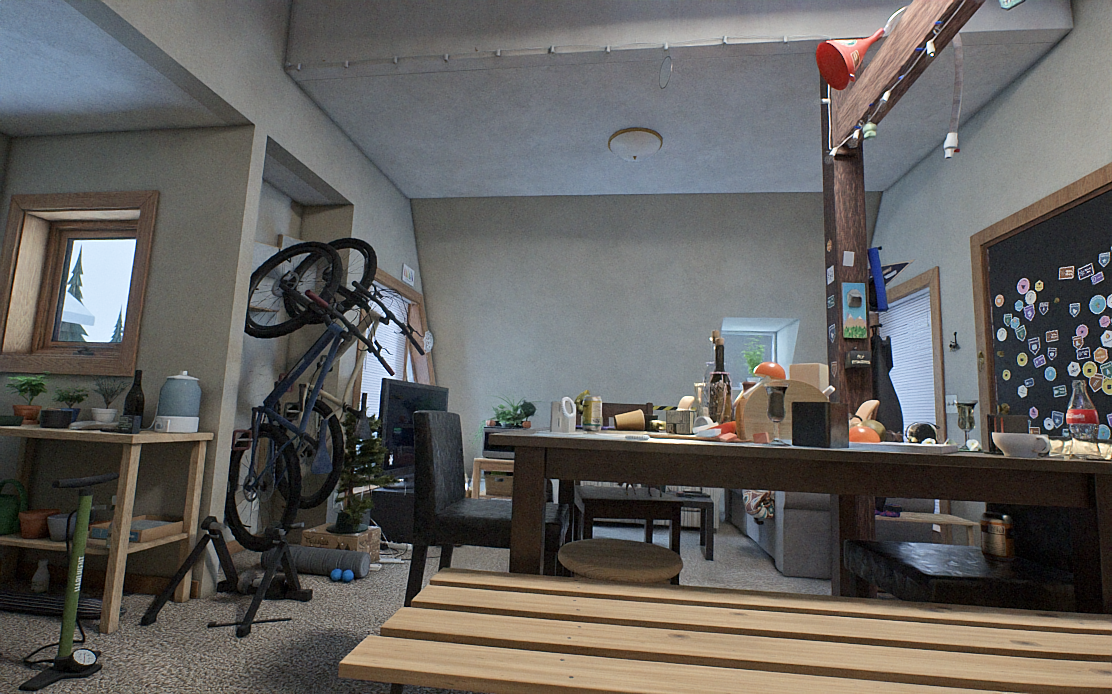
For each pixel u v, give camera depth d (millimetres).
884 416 2318
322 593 2661
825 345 4871
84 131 2926
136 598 2472
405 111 3386
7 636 2012
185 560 2464
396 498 3798
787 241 4526
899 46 1942
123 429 2229
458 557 3456
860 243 2438
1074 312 2408
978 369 3035
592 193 4522
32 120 2825
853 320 2387
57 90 2538
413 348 5331
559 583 1049
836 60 2056
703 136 3532
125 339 2718
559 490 2336
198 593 2506
